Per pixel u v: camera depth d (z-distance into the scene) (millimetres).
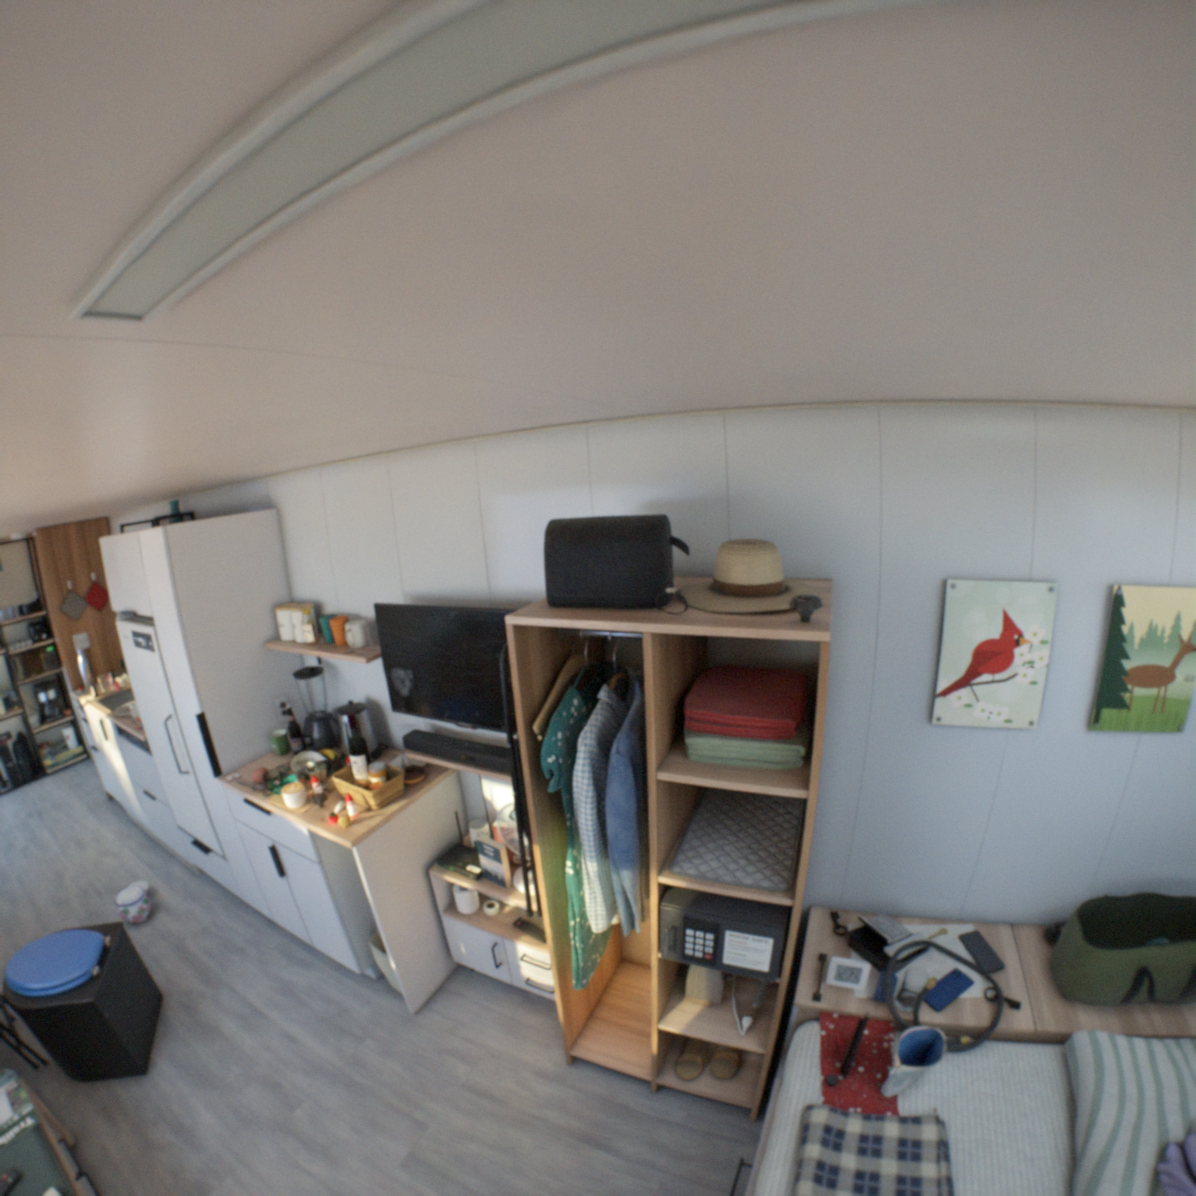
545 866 1404
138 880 2499
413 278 361
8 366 308
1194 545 907
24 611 3510
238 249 240
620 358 720
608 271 387
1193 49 85
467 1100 1466
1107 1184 498
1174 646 959
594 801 1249
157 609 1955
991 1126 755
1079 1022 900
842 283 405
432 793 1996
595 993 1771
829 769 1484
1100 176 175
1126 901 1034
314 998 1879
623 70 157
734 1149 1224
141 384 475
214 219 207
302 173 189
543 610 1267
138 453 920
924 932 1365
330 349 513
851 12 108
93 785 3523
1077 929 1018
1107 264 273
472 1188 1148
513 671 1267
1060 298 363
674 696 1273
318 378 632
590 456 1594
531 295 432
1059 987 1012
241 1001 1808
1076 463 1022
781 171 232
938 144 185
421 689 1909
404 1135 1316
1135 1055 707
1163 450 905
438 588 1964
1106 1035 787
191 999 1768
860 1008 1164
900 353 668
